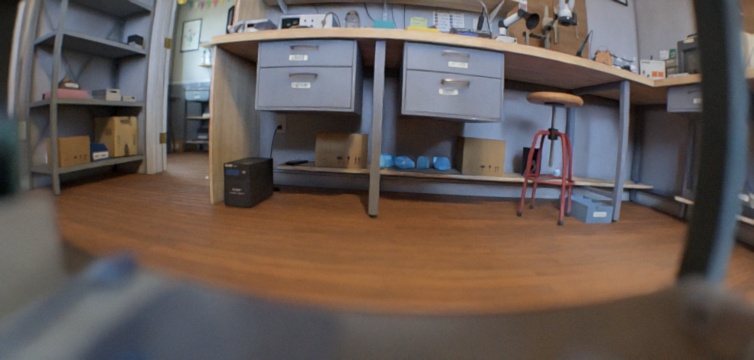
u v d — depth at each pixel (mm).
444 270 861
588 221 1331
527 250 1006
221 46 1318
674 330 149
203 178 2034
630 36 1767
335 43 1272
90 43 1410
